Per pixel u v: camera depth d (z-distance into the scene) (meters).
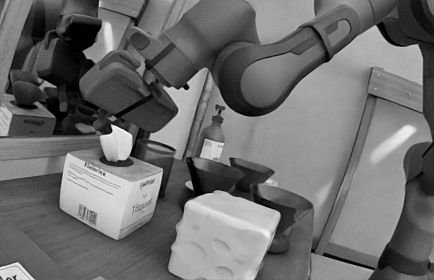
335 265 0.742
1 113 0.344
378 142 1.050
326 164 1.112
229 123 1.224
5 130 0.361
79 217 0.397
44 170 0.574
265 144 1.184
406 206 0.554
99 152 0.454
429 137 0.979
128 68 0.443
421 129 0.990
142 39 0.446
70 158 0.396
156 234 0.444
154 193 0.467
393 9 0.488
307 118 1.134
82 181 0.391
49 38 0.380
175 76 0.464
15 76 0.347
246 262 0.318
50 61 0.400
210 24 0.441
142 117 0.527
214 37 0.451
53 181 0.491
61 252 0.305
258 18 1.188
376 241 1.039
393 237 0.561
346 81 1.082
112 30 0.502
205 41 0.451
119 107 0.474
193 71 0.477
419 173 0.540
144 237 0.422
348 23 0.427
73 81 0.465
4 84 0.326
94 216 0.390
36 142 0.421
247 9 0.449
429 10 0.408
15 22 0.303
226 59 0.417
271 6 1.172
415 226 0.510
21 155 0.397
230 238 0.324
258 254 0.314
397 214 1.014
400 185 1.013
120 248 0.368
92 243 0.353
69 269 0.281
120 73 0.424
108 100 0.448
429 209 0.527
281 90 0.414
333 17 0.416
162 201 0.590
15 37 0.314
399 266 0.511
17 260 0.226
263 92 0.403
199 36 0.447
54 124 0.458
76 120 0.507
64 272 0.245
